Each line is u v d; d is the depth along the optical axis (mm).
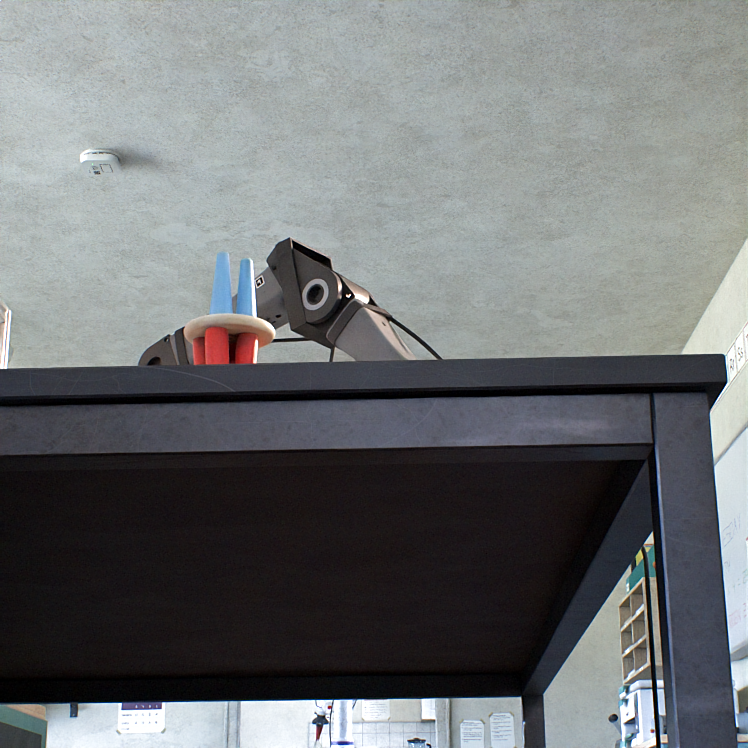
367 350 1565
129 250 5350
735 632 5507
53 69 4108
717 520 816
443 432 838
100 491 1062
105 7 3809
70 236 5223
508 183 4844
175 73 4136
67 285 5674
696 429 833
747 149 4626
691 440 831
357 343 1575
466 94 4269
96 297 5800
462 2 3805
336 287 1598
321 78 4172
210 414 846
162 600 1527
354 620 1674
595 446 833
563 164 4714
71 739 7555
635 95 4286
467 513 1145
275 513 1138
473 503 1112
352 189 4876
